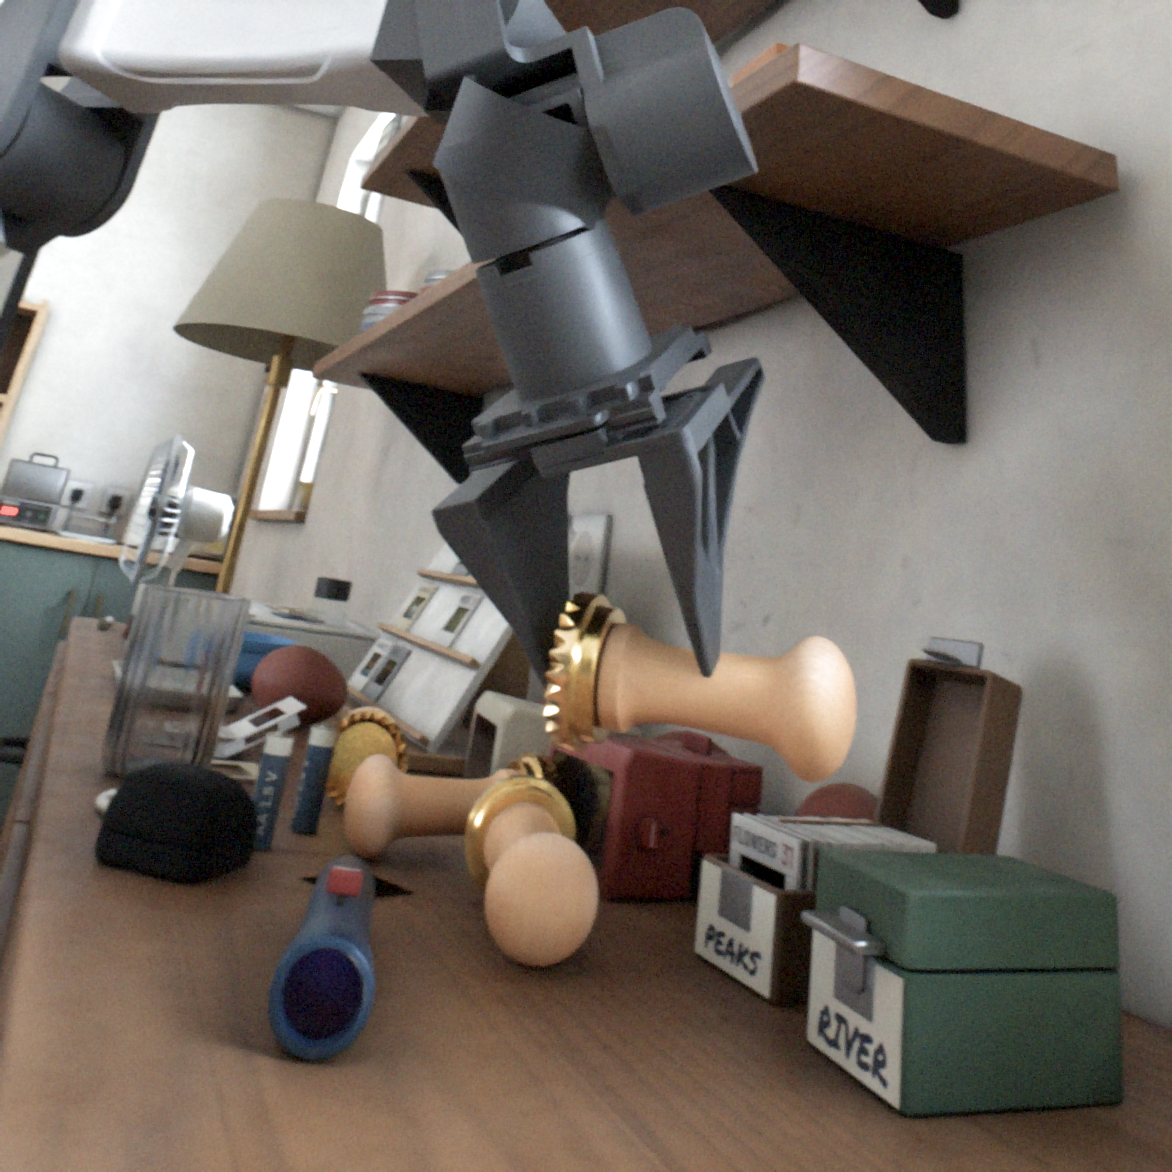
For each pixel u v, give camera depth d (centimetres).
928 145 54.3
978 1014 31.7
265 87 49.0
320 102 50.2
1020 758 52.2
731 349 92.0
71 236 54.2
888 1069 30.9
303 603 219.2
